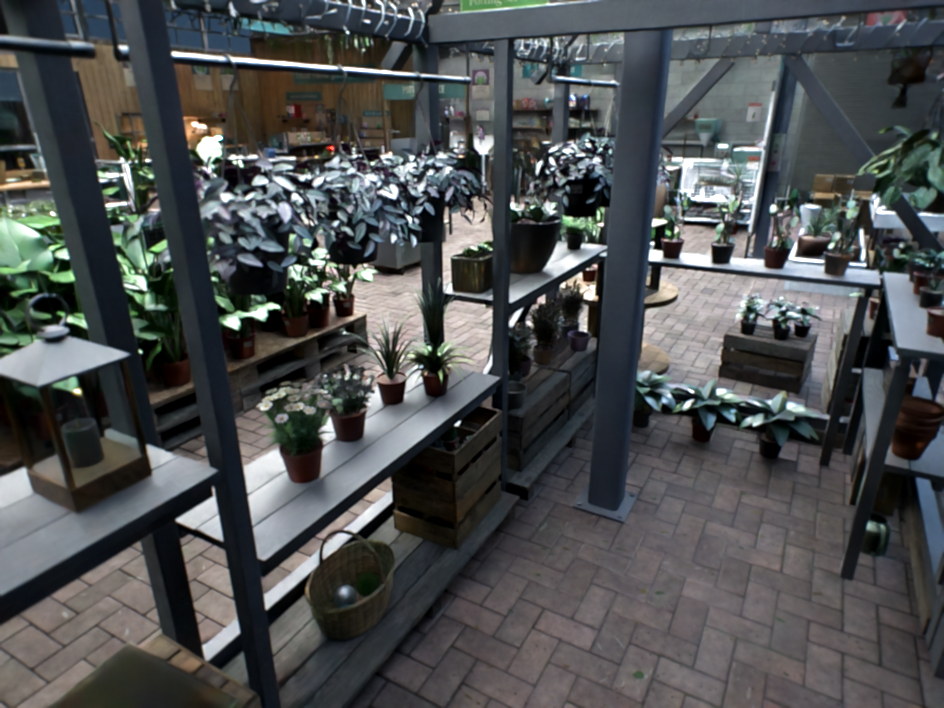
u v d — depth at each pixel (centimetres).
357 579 224.3
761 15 175.6
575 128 1253.4
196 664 157.2
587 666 203.4
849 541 235.3
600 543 260.3
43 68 122.5
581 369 344.6
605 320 250.6
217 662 191.8
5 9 120.5
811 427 311.7
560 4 200.7
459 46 245.4
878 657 207.5
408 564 234.0
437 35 224.9
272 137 1406.5
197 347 127.9
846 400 376.3
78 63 1246.5
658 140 226.4
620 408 260.2
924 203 180.9
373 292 622.1
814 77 287.4
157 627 220.0
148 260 365.4
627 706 190.1
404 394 237.3
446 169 196.3
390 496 266.6
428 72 230.9
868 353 305.7
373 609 201.5
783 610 226.4
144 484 131.5
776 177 717.9
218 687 151.0
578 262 320.9
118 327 144.4
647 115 217.8
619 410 260.7
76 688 145.5
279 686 185.5
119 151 392.0
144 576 243.9
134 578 243.9
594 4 195.8
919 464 224.6
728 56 300.8
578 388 345.9
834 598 231.8
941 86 961.6
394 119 1455.5
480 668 202.7
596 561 250.0
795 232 908.1
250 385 373.3
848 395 341.2
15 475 135.3
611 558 251.7
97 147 1303.8
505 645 211.2
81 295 141.4
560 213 369.5
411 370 265.9
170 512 129.8
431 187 193.3
